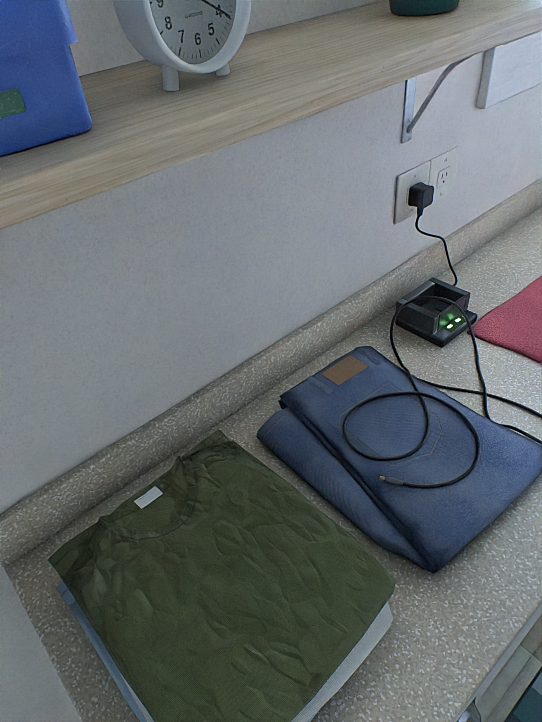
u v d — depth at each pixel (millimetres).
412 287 985
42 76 294
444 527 585
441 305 930
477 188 1016
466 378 811
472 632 533
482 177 1010
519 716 1218
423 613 551
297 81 376
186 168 572
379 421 711
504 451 658
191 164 574
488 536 611
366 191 796
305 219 734
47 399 588
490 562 587
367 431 701
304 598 501
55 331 557
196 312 678
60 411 607
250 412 796
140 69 456
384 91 723
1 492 604
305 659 461
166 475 634
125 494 701
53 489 631
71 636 565
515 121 997
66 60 297
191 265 637
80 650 553
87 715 507
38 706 836
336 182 742
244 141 607
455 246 1024
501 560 587
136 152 306
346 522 641
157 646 477
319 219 754
